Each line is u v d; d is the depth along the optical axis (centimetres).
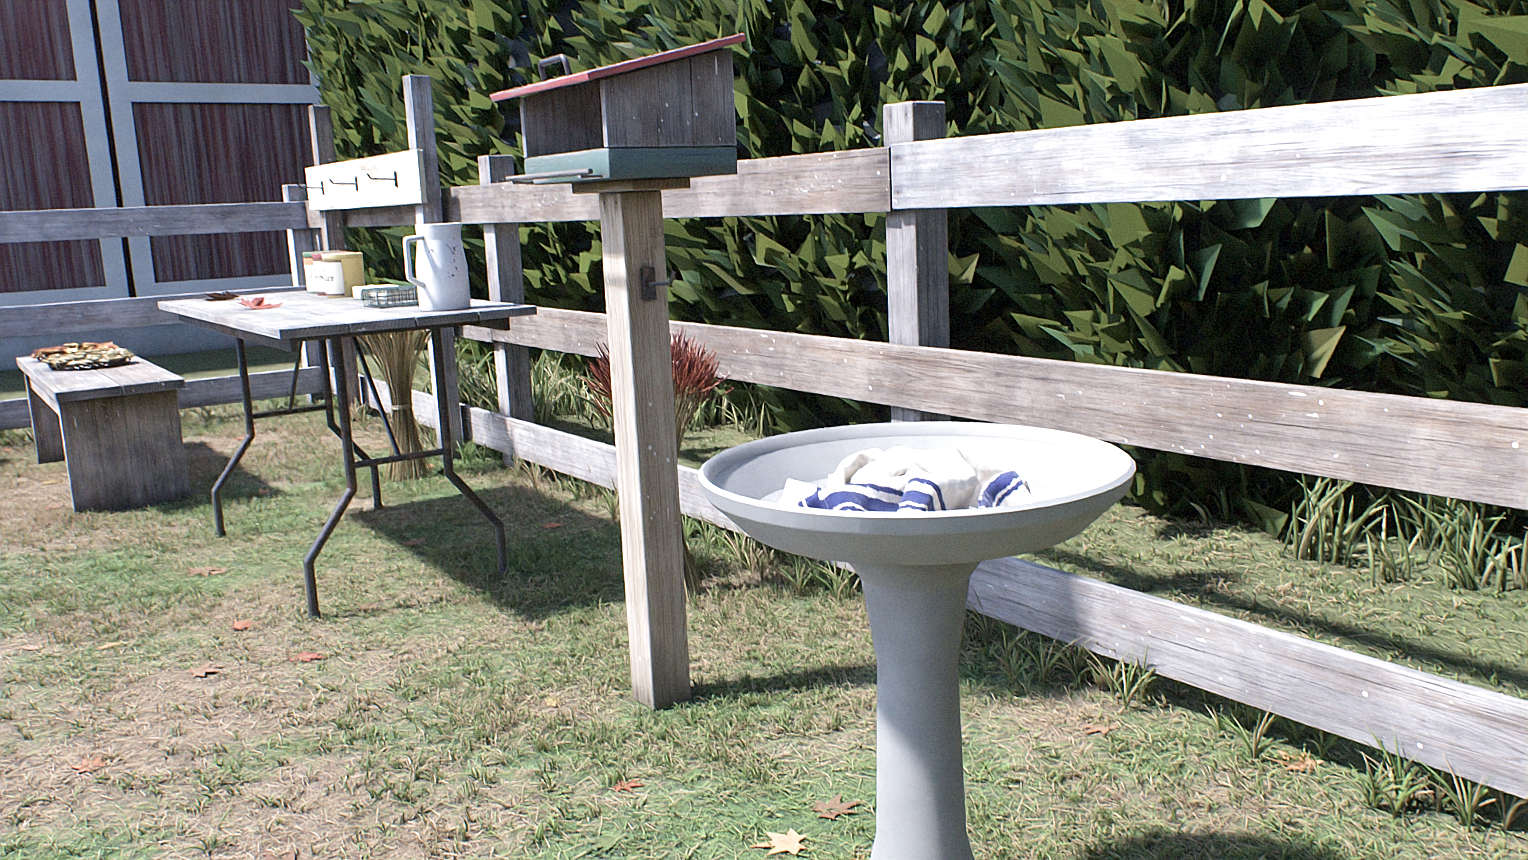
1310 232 314.0
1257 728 206.9
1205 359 329.9
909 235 273.3
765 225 400.3
